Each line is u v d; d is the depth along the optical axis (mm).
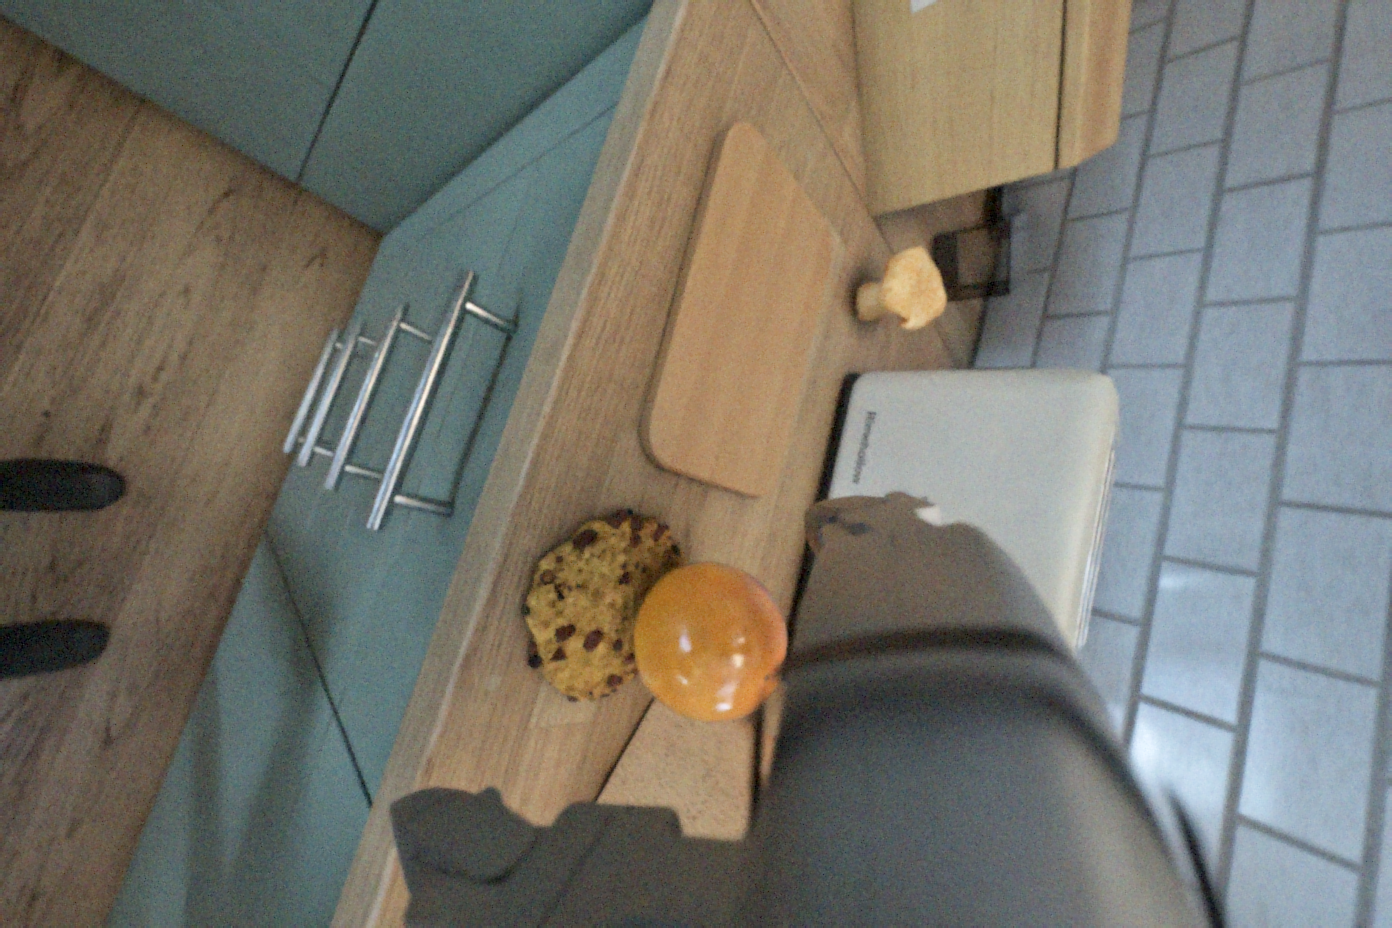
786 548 401
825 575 81
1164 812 463
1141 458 548
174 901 483
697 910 58
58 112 647
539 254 336
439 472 342
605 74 352
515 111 465
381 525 279
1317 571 444
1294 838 413
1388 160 489
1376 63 514
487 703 227
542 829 83
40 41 630
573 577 240
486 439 305
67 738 719
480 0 364
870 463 391
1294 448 475
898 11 355
